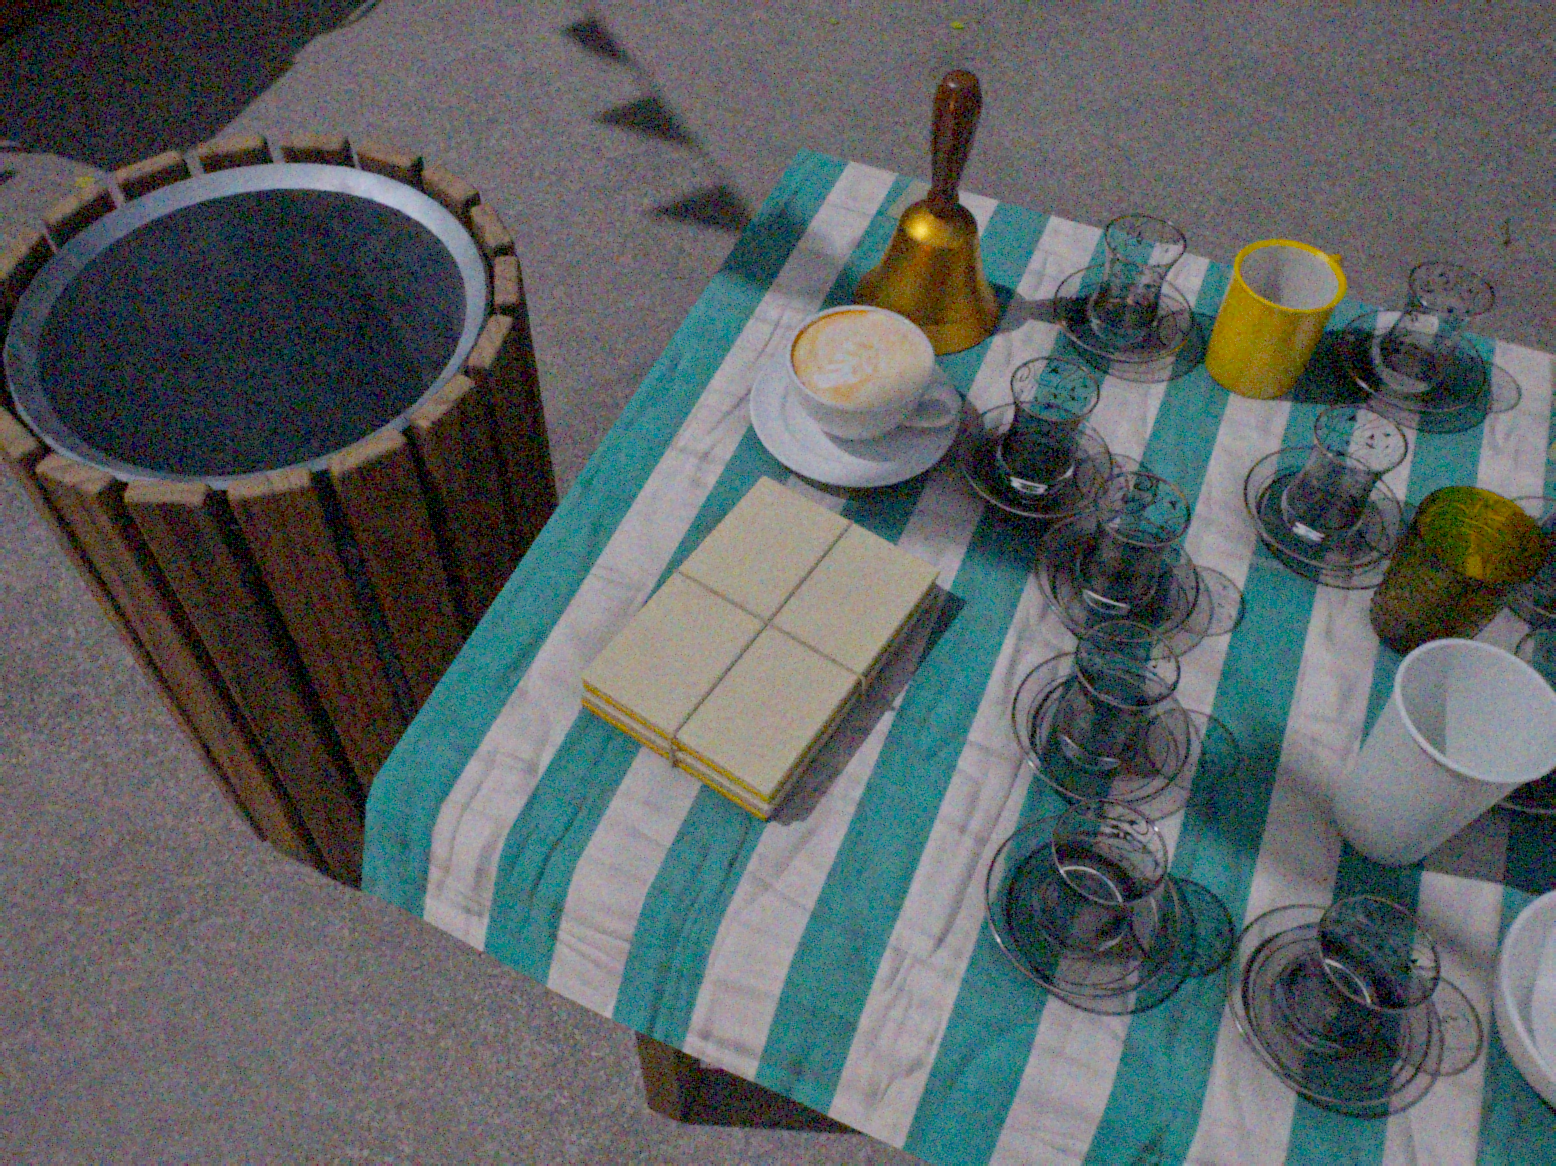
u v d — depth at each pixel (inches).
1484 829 32.65
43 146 94.07
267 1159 54.86
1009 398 40.96
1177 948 30.68
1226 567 37.27
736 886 31.34
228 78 99.37
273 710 48.43
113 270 47.74
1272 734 34.10
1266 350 39.56
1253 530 38.08
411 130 96.11
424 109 97.63
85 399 47.44
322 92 98.59
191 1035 57.77
